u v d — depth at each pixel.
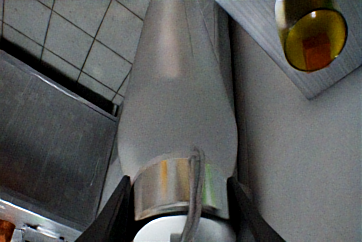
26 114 1.394
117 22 1.373
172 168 0.084
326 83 0.401
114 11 1.322
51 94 1.549
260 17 0.333
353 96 0.366
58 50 1.554
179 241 0.083
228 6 0.327
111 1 1.279
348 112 0.366
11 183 1.209
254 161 0.517
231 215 0.083
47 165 1.372
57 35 1.466
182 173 0.083
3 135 1.266
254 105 0.582
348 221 0.310
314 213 0.360
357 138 0.339
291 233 0.382
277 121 0.499
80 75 1.705
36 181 1.299
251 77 0.631
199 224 0.077
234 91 0.671
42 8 1.331
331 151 0.371
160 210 0.075
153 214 0.075
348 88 0.379
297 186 0.405
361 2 0.292
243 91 0.640
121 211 0.087
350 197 0.319
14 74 1.452
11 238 1.460
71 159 1.482
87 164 1.539
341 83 0.394
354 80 0.373
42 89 1.519
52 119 1.493
